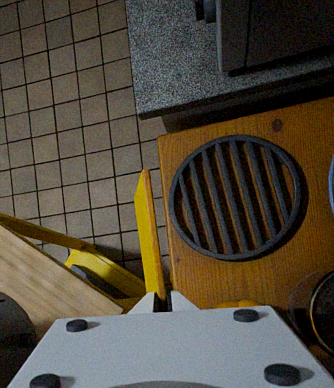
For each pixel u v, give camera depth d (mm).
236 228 611
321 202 582
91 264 1420
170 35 605
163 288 208
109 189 1567
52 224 1626
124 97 1560
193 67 595
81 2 1615
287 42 516
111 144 1570
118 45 1572
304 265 586
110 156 1569
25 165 1664
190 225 613
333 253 577
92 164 1587
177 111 621
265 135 604
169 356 90
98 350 98
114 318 119
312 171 587
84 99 1602
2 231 798
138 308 187
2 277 796
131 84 1554
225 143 608
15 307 770
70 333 111
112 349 97
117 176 1560
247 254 589
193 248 610
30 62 1668
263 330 99
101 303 741
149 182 204
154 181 1521
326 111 584
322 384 74
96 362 91
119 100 1565
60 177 1622
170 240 637
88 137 1595
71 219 1605
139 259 1529
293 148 594
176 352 92
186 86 597
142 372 84
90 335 108
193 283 626
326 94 639
